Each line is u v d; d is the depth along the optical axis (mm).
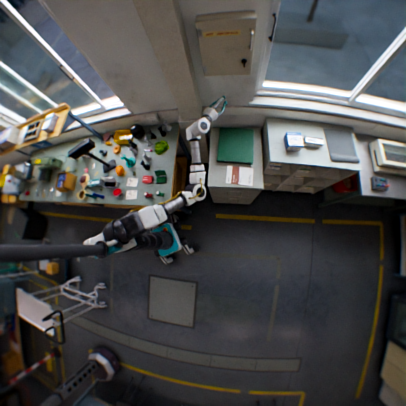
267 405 1405
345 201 1504
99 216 2239
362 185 976
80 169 1449
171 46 559
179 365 1719
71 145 1542
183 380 1670
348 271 1529
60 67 719
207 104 1091
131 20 494
